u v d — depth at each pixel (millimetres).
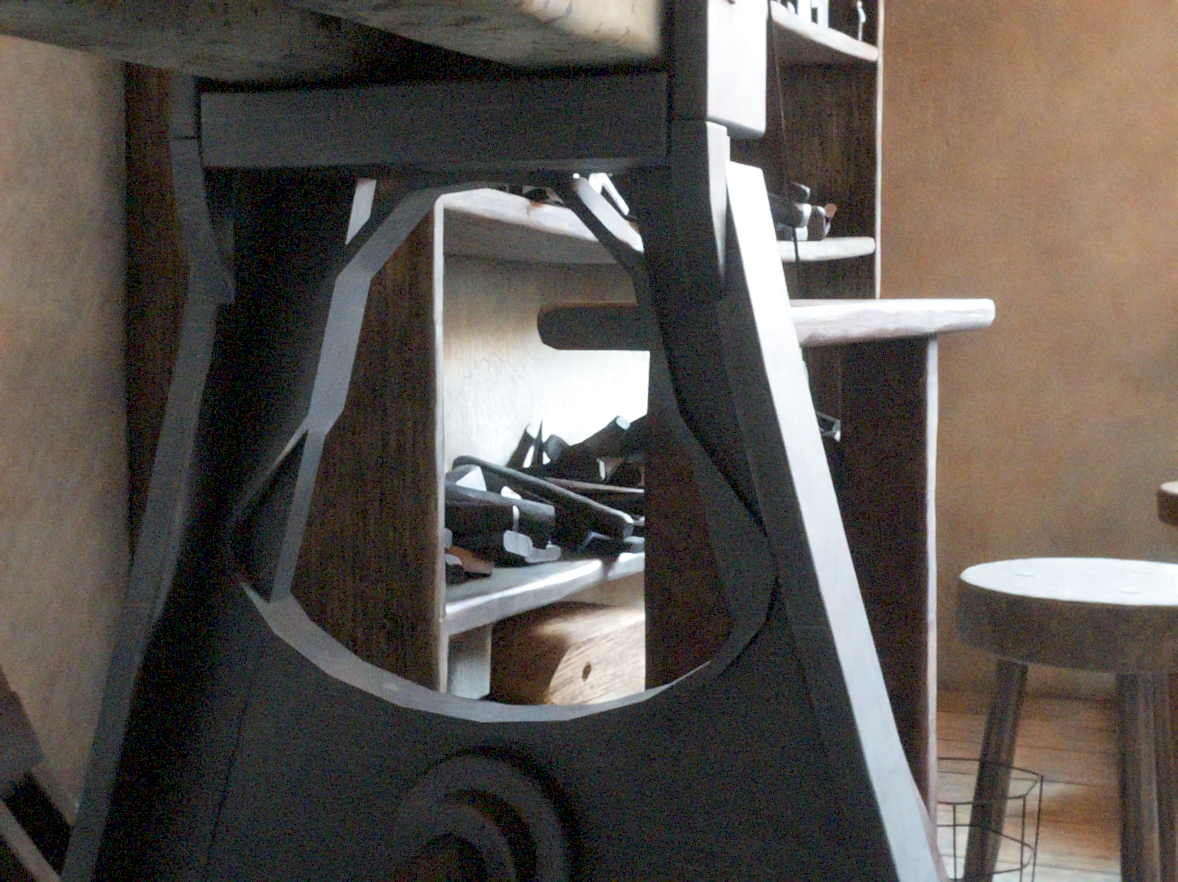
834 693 817
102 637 1341
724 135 812
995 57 3298
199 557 968
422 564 1280
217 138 872
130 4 675
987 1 3296
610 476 1914
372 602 1296
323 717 964
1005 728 2089
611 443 1985
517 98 817
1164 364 3235
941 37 3329
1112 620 1891
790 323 874
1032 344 3312
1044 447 3318
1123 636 1890
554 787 914
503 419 2039
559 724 902
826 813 870
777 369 835
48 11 657
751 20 850
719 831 891
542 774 915
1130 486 3271
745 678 880
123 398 1358
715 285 818
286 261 950
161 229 1334
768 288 849
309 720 967
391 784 952
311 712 966
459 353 1923
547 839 899
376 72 862
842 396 1671
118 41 734
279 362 956
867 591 1683
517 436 2079
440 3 639
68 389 1295
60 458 1289
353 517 1296
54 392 1280
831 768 820
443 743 940
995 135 3308
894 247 3387
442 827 886
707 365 874
